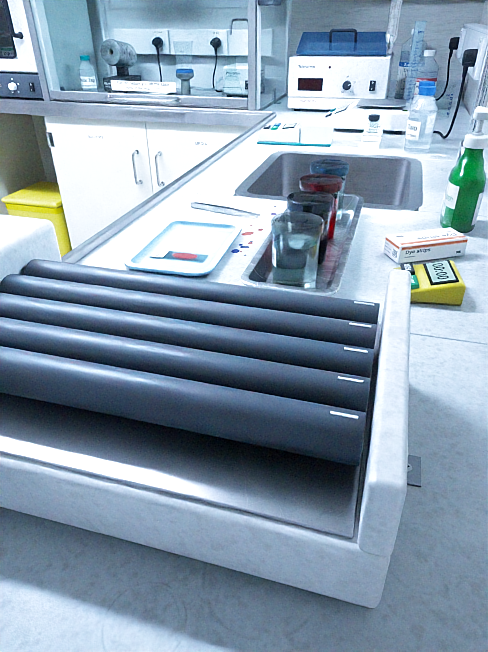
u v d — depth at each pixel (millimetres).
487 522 324
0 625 273
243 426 276
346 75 1594
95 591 287
